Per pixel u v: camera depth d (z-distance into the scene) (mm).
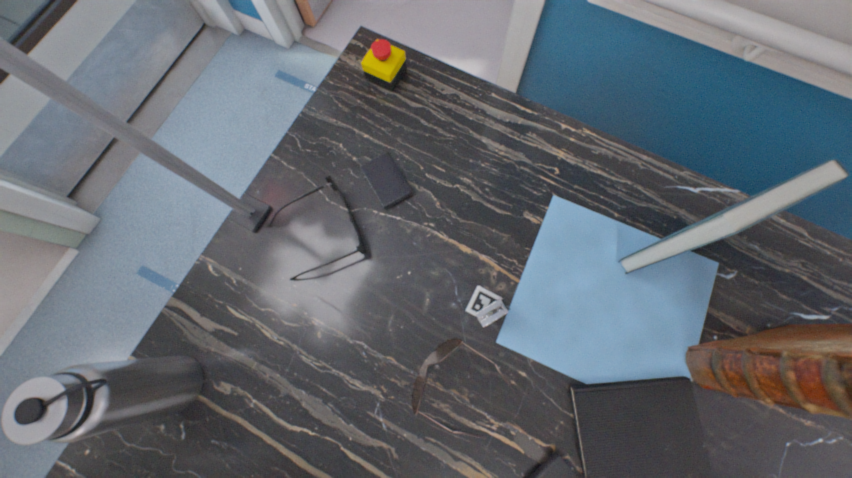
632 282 681
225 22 1638
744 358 518
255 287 678
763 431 618
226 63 1652
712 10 688
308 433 615
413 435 615
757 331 660
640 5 812
